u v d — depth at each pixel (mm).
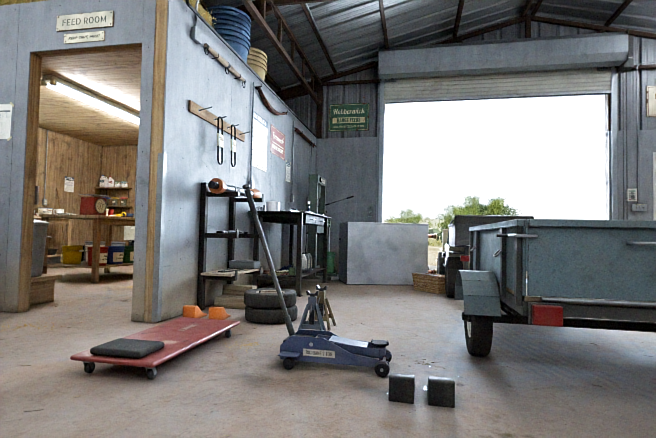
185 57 3285
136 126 6975
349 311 3603
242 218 4425
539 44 6566
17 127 3289
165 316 3067
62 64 4422
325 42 6673
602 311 1660
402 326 3047
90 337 2539
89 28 3184
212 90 3731
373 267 5610
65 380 1807
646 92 6715
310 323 2687
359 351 2025
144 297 3000
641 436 1405
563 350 2481
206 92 3624
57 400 1594
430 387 1624
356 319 3265
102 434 1336
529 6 6797
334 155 7636
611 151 6707
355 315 3428
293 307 3140
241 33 4612
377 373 1940
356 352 2028
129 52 4088
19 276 3236
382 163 7345
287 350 2078
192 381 1829
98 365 2017
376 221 7422
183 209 3287
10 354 2161
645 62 6658
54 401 1584
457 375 1987
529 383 1898
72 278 5584
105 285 4949
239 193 3508
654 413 1596
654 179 6559
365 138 7532
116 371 1937
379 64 7072
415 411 1566
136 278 3017
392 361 2187
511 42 6652
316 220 5168
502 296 2108
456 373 2016
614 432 1430
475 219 4885
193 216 3438
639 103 6770
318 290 2716
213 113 3755
